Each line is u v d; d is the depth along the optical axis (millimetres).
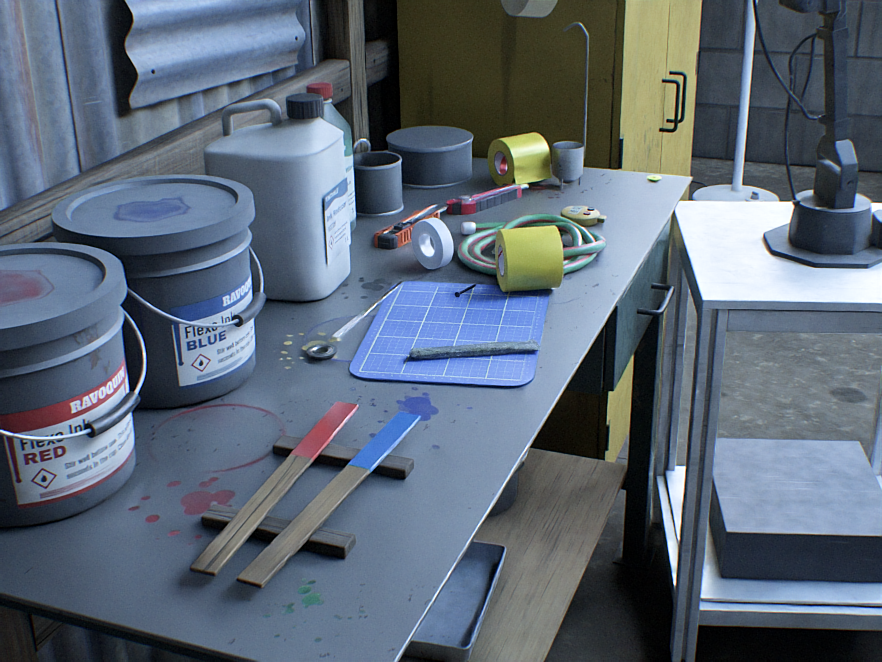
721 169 4837
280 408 1287
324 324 1495
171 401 1284
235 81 1881
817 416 2880
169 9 1622
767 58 1783
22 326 986
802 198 1921
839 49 1782
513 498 2170
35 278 1098
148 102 1631
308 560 1025
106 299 1048
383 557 1027
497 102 2229
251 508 1073
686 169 3000
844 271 1838
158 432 1242
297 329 1482
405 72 2274
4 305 1039
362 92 2196
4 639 1420
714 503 2140
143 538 1060
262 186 1500
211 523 1069
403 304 1541
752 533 1997
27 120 1418
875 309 1728
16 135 1413
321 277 1551
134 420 1267
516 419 1254
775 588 2013
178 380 1275
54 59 1450
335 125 1721
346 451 1175
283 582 996
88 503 1098
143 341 1247
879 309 1728
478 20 2178
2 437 1031
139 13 1558
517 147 1974
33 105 1424
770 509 2061
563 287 1594
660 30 2412
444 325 1476
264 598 976
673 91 2659
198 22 1714
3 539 1061
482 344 1395
